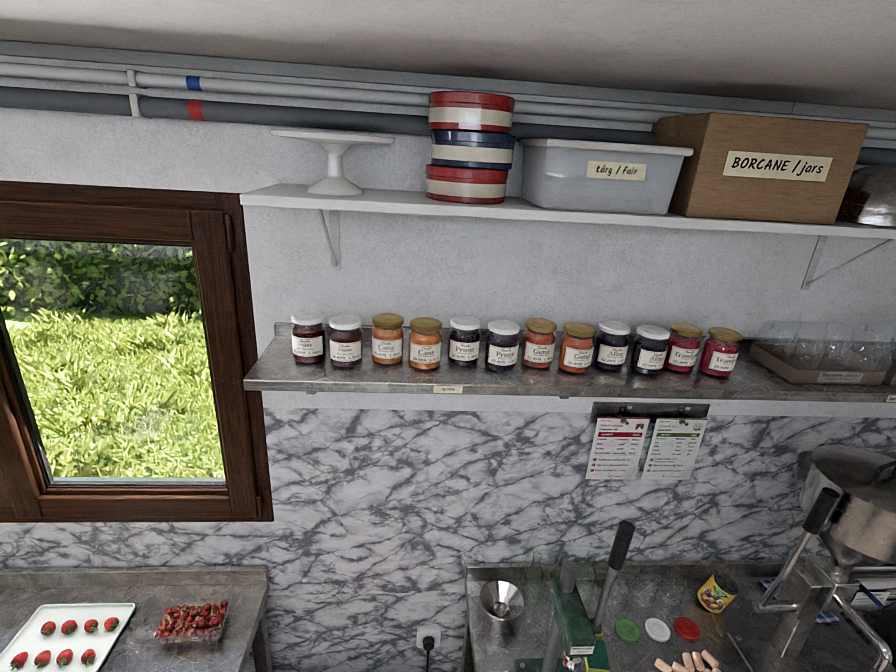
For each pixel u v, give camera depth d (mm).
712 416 1347
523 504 1421
